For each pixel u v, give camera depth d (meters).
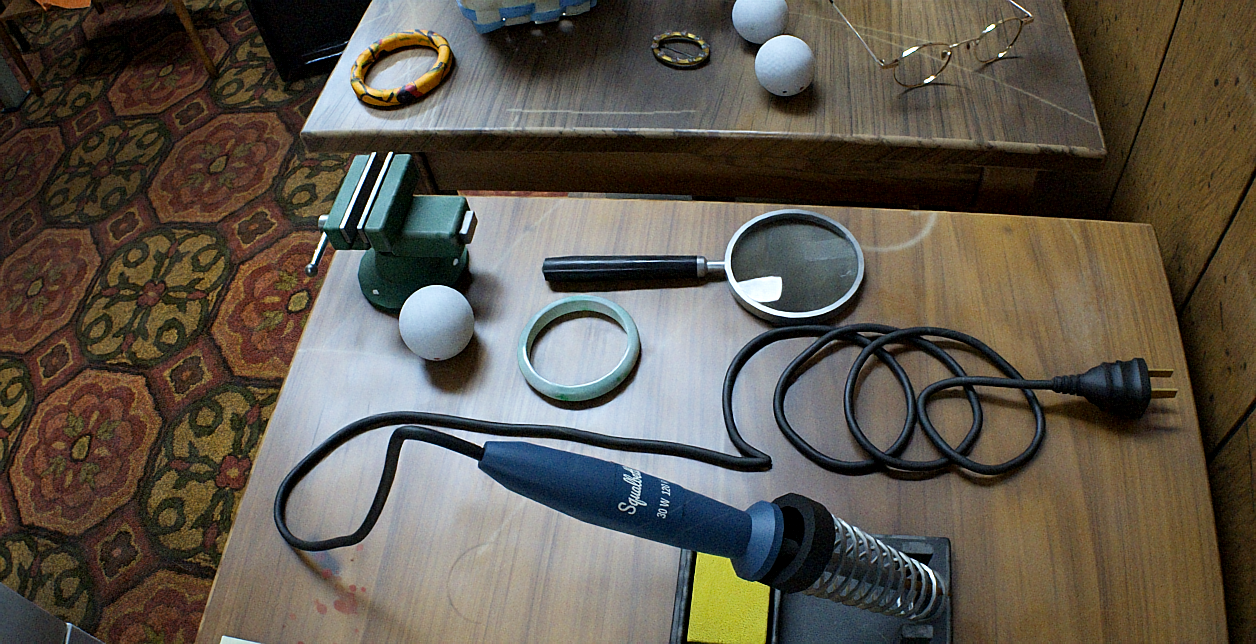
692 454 0.469
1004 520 0.432
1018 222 0.541
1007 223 0.541
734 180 0.720
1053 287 0.510
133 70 2.088
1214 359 0.467
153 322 1.573
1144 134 0.588
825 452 0.465
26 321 1.616
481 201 0.595
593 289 0.542
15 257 1.734
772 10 0.645
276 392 1.452
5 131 2.035
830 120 0.622
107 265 1.678
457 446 0.310
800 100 0.637
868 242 0.543
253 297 1.581
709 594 0.403
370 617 0.434
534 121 0.651
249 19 2.139
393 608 0.436
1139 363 0.444
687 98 0.649
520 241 0.570
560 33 0.711
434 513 0.466
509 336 0.528
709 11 0.709
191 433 1.420
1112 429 0.453
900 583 0.357
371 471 0.484
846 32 0.678
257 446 1.393
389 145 0.673
